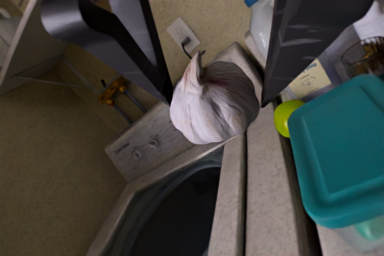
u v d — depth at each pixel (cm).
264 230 29.2
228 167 45.2
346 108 22.5
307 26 6.5
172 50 77.2
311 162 20.9
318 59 35.5
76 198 74.6
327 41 6.9
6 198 57.2
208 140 11.5
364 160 16.6
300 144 23.6
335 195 16.4
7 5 80.2
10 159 63.5
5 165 61.4
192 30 72.2
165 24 72.9
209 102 10.3
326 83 37.0
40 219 62.0
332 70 36.5
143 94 89.7
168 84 12.6
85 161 84.7
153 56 11.3
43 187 67.7
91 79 91.3
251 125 54.5
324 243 22.2
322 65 35.8
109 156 88.8
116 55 9.1
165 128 73.1
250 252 27.9
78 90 96.0
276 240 26.7
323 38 6.8
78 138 87.3
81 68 89.4
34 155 70.3
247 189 38.1
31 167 67.7
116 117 99.5
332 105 24.5
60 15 6.8
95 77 90.3
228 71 10.9
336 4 5.0
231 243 29.9
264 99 10.7
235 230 31.3
